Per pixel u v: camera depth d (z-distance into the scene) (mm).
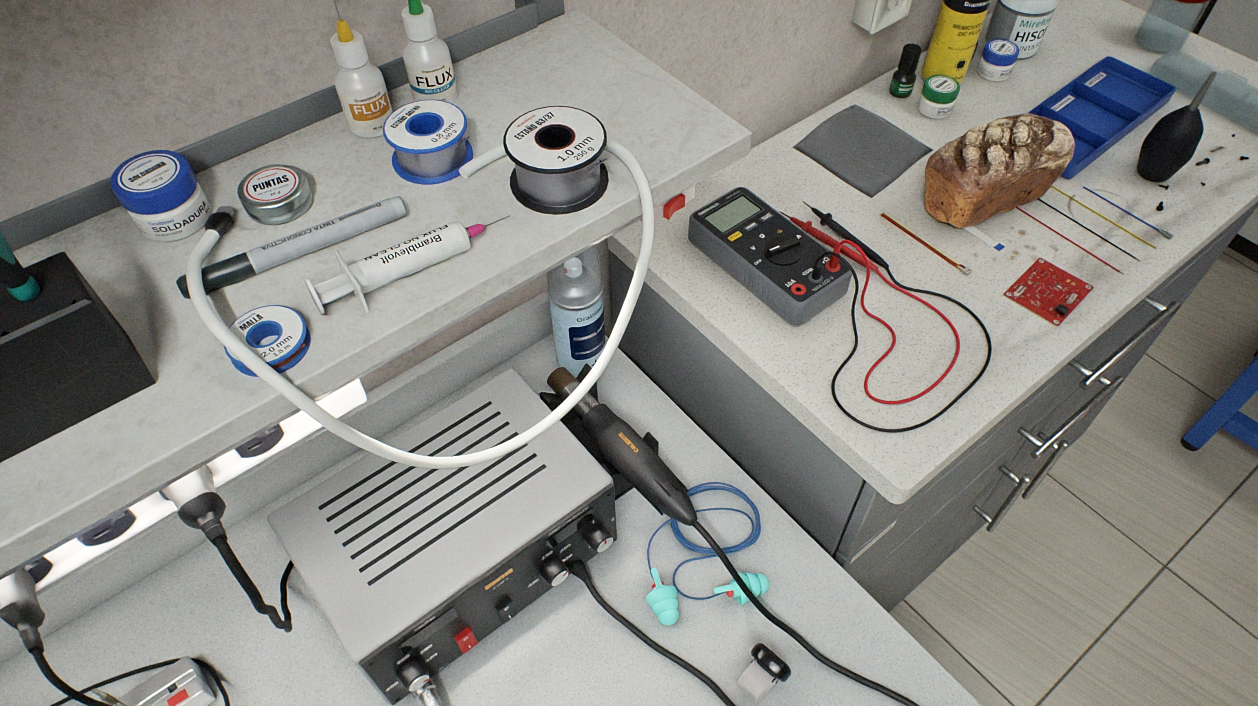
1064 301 925
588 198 556
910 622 1629
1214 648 1598
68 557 477
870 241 984
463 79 640
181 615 822
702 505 890
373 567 718
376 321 496
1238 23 1906
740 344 893
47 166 586
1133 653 1593
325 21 647
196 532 851
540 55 658
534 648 801
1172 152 997
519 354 1013
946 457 809
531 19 673
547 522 742
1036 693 1549
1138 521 1756
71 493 429
